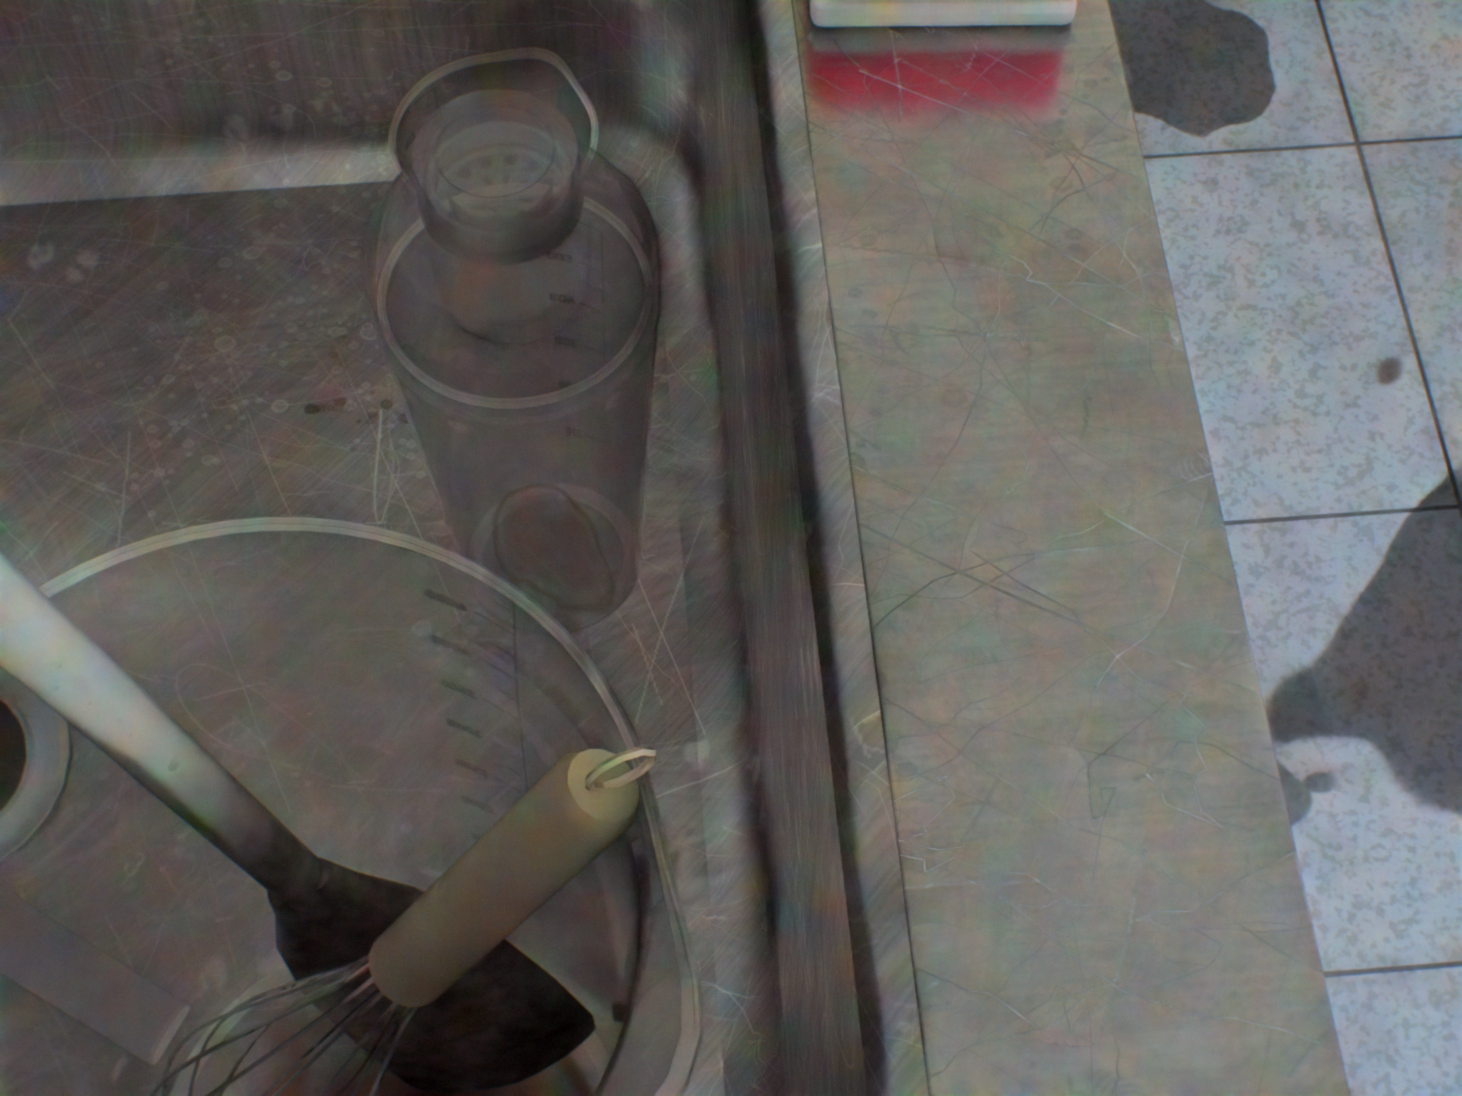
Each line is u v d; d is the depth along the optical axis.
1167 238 1.522
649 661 0.790
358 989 0.565
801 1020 0.612
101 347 0.857
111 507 0.821
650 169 0.896
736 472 0.770
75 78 0.861
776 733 0.639
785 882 0.644
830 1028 0.508
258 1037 0.673
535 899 0.509
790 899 0.626
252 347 0.857
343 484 0.826
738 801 0.757
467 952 0.531
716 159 0.764
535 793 0.491
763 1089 0.708
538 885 0.502
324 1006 0.651
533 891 0.505
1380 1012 1.252
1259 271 1.509
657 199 0.891
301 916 0.608
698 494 0.821
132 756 0.542
